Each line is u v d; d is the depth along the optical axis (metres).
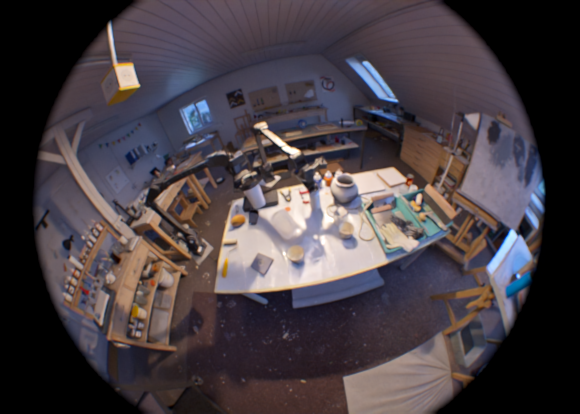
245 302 1.237
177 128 3.484
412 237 0.658
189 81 2.089
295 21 0.887
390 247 0.642
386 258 0.638
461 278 0.733
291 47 1.923
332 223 0.888
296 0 0.456
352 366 0.628
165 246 1.877
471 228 1.016
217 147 4.220
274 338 0.944
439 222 0.592
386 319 0.845
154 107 2.378
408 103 1.963
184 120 3.398
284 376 0.660
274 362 0.770
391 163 2.435
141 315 0.675
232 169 0.694
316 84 3.214
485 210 0.563
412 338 0.615
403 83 1.541
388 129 2.774
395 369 0.467
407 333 0.671
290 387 0.571
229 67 2.334
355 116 3.901
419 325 0.670
